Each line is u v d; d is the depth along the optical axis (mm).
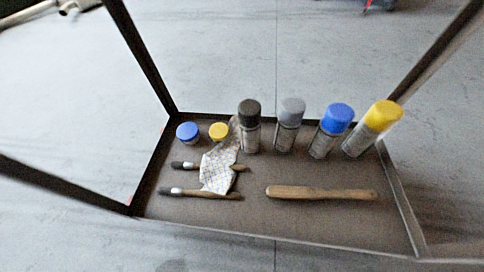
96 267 546
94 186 702
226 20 1500
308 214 476
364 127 460
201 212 496
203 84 1026
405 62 1024
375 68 1011
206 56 1196
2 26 1670
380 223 453
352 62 1056
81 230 610
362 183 514
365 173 531
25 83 1148
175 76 1088
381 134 444
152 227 602
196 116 692
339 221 461
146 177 553
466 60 1000
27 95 1073
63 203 670
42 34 1575
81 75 1160
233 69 1092
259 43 1250
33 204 675
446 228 546
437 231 543
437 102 837
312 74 1015
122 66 1191
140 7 1805
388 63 1029
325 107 864
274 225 466
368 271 499
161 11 1708
